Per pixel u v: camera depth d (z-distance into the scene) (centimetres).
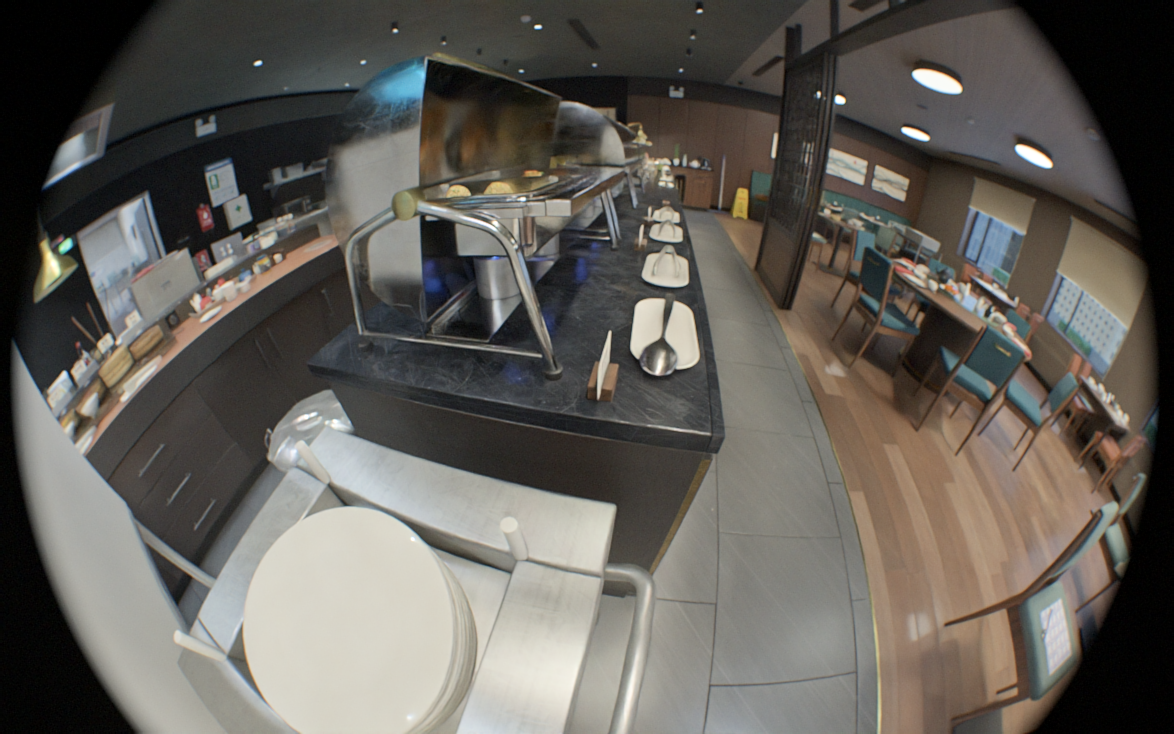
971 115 126.6
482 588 33.7
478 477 39.4
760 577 101.1
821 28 142.9
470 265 70.9
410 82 28.4
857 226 327.7
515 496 37.5
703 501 129.9
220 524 93.7
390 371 52.7
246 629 16.2
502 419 49.6
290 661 16.1
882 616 75.9
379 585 25.0
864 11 86.0
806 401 176.6
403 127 32.6
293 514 31.7
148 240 139.4
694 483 49.7
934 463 128.8
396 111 31.1
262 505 111.5
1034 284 186.9
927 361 180.7
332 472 37.9
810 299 295.3
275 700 11.9
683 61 365.1
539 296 74.0
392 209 37.7
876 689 53.8
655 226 124.7
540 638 24.9
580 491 57.7
